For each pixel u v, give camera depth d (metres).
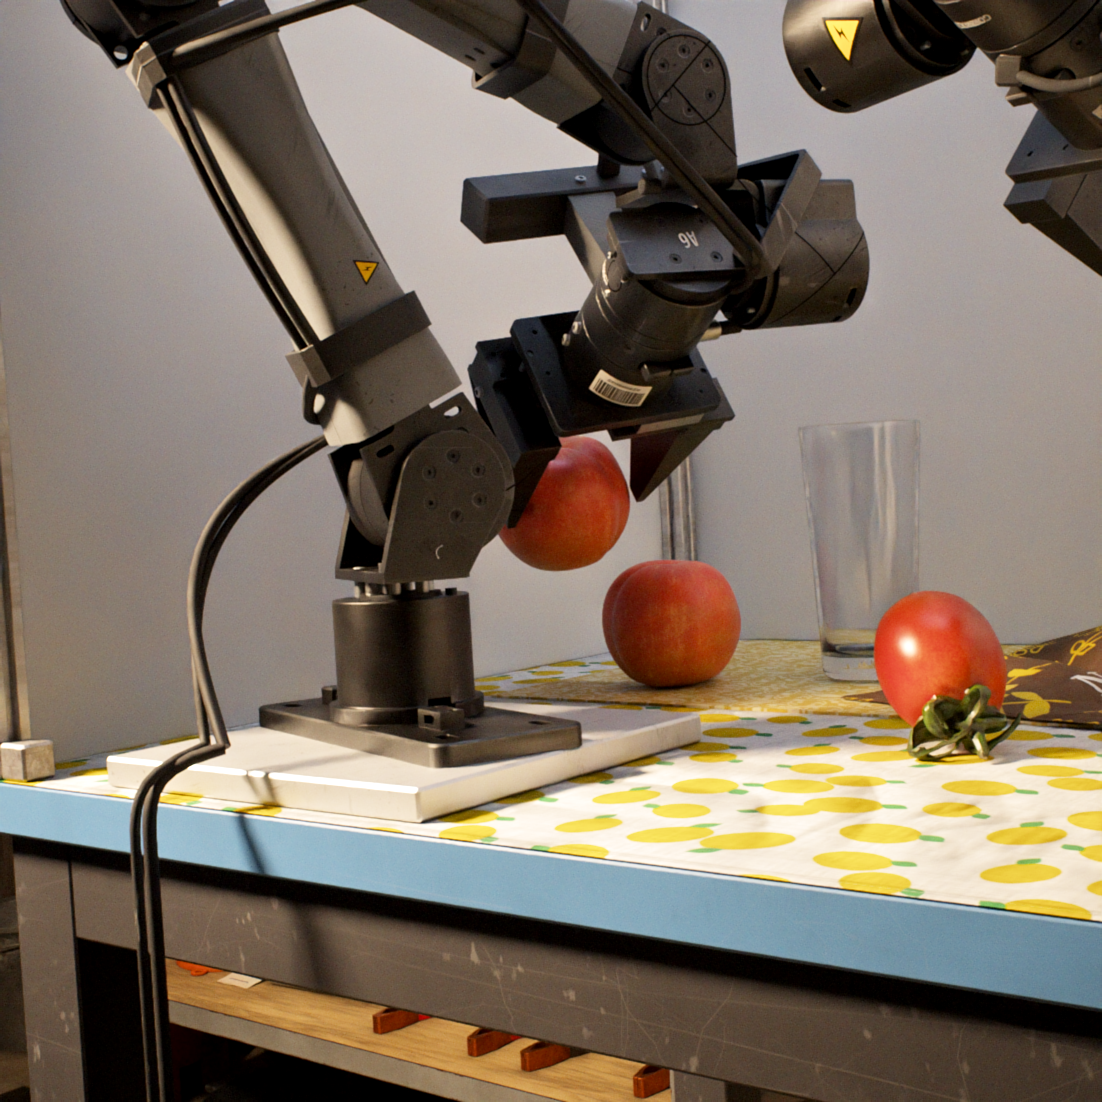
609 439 1.201
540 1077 1.684
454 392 1.068
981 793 0.621
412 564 0.720
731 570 1.236
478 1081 1.724
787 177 0.837
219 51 0.684
